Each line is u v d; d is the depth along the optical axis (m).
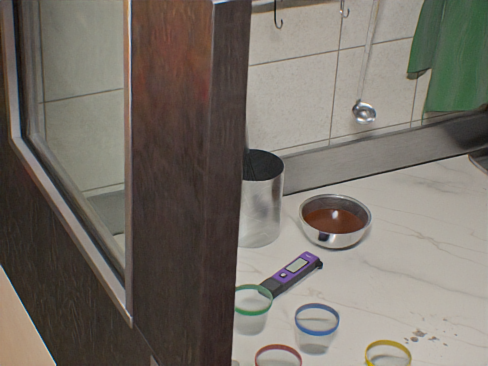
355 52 2.259
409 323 2.011
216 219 1.144
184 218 1.188
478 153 2.497
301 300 2.051
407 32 2.293
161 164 1.215
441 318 2.027
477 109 2.494
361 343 1.959
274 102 2.231
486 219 2.303
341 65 2.259
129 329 1.440
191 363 1.262
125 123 1.280
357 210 2.225
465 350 1.957
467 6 2.251
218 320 1.217
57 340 1.788
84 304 1.603
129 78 1.239
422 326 2.006
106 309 1.512
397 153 2.427
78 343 1.677
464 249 2.210
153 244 1.291
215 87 1.061
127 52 1.227
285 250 2.179
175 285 1.255
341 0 2.129
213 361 1.246
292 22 2.153
